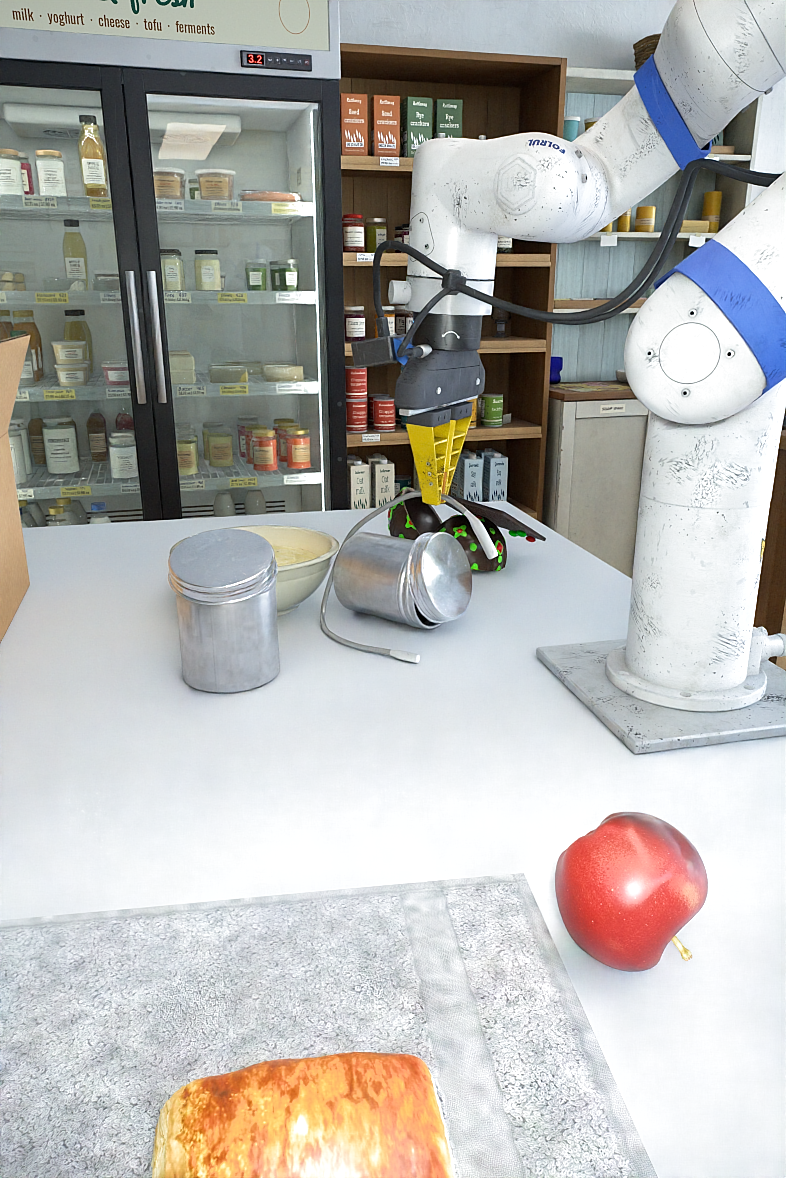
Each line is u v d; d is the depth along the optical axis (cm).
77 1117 34.7
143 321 238.4
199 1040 38.1
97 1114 34.8
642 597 68.5
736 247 51.8
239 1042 38.0
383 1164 28.5
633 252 338.4
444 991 40.7
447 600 83.0
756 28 56.1
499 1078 36.2
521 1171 32.5
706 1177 32.7
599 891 39.8
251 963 42.5
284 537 98.2
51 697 71.7
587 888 40.3
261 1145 28.4
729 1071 37.1
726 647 66.7
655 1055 37.8
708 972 42.4
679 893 39.3
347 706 69.8
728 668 67.4
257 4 223.3
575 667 74.5
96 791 58.0
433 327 73.9
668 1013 40.0
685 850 40.7
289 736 65.1
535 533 104.3
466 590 85.9
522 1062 37.0
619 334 347.2
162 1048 37.7
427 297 72.5
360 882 48.9
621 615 89.5
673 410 56.2
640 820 41.8
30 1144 33.6
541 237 67.5
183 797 57.3
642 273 67.5
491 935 44.2
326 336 252.6
